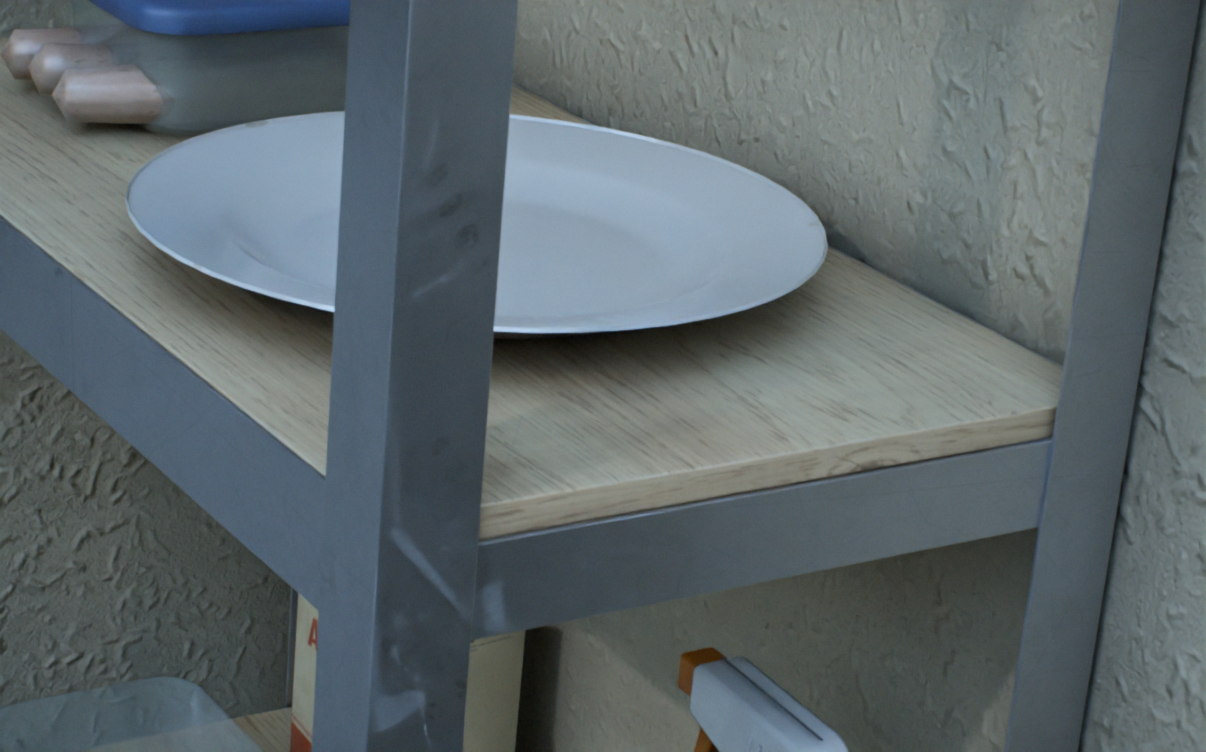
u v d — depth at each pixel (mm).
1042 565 1003
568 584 891
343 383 849
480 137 812
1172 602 1001
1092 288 967
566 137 1167
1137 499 1010
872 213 1118
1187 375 980
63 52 1201
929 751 1132
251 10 1177
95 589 1539
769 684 1084
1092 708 1045
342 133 1149
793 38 1147
